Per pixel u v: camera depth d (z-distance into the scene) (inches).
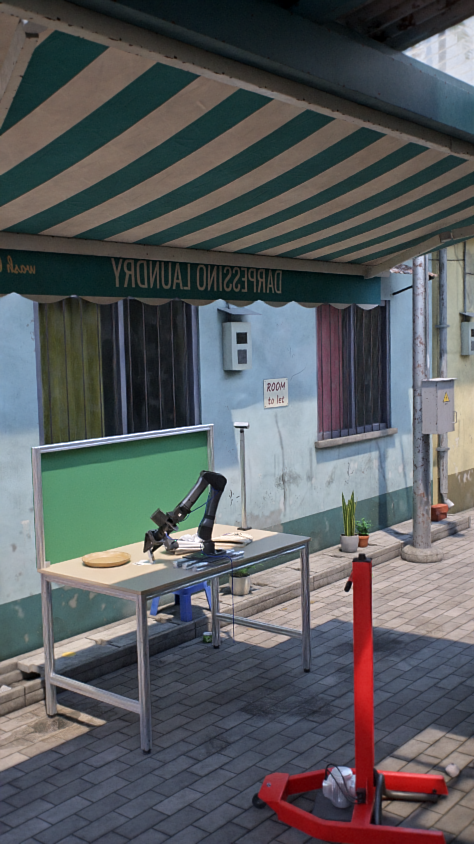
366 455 312.81
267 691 187.31
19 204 108.32
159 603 235.27
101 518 186.38
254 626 205.48
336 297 183.94
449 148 109.02
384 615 236.39
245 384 259.47
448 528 326.92
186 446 205.24
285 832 133.56
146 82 85.78
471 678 191.53
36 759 159.20
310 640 197.29
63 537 178.89
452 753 157.41
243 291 160.86
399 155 122.63
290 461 278.09
